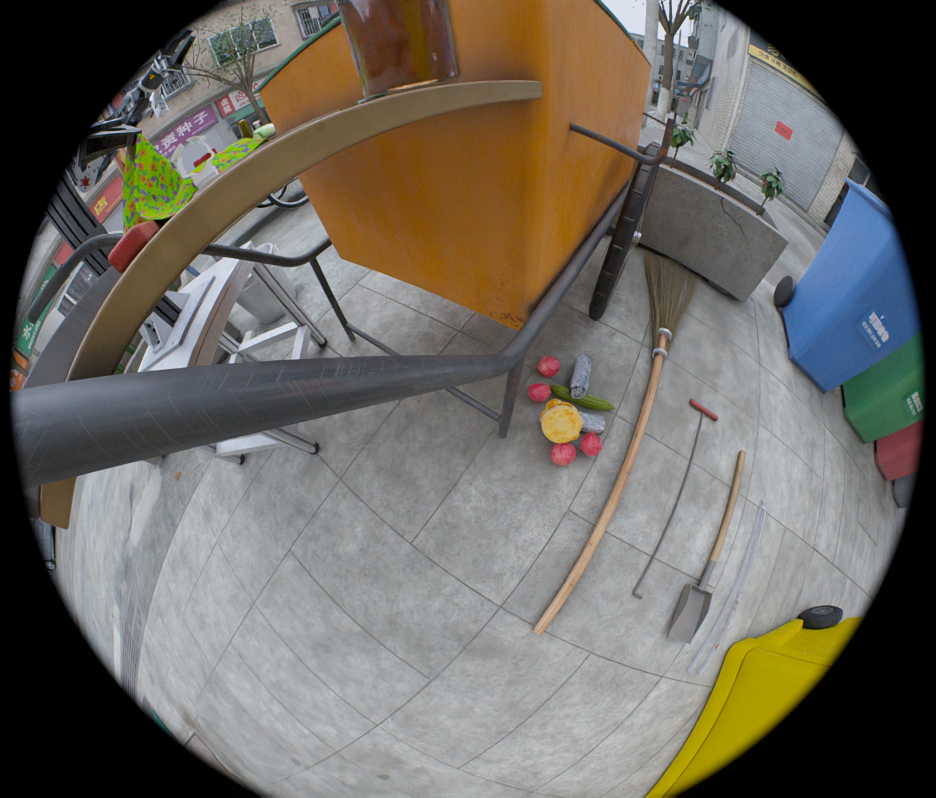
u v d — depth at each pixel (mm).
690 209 662
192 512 637
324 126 57
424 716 337
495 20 73
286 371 86
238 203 52
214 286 413
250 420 71
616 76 185
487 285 398
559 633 436
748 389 623
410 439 702
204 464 728
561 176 236
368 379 122
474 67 123
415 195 312
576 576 474
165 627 351
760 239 510
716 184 649
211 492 673
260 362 81
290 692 342
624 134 364
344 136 66
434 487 639
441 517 603
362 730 295
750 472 508
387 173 296
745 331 726
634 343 757
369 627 478
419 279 499
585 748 217
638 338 764
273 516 628
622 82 210
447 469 656
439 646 449
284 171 59
